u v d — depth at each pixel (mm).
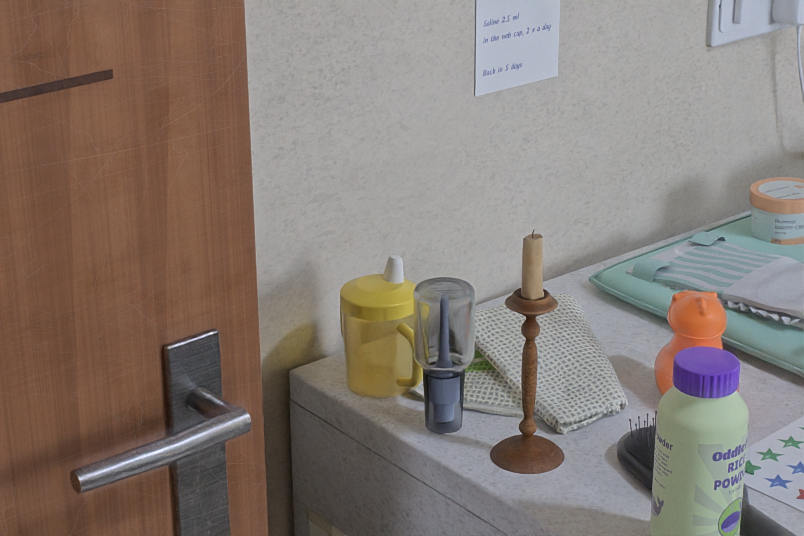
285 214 1398
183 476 1098
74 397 1026
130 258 1023
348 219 1445
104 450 1055
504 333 1414
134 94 989
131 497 1081
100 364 1032
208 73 1021
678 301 1363
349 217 1445
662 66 1650
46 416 1016
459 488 1274
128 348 1043
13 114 938
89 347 1023
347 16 1375
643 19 1611
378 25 1399
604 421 1346
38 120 950
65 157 970
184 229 1045
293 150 1382
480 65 1487
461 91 1485
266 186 1376
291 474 1496
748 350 1441
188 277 1058
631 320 1529
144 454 1005
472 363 1412
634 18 1602
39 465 1024
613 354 1462
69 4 941
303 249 1423
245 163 1062
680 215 1743
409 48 1429
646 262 1567
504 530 1241
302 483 1468
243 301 1095
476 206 1542
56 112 957
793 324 1462
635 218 1697
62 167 971
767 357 1426
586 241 1658
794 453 1292
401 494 1343
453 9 1448
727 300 1496
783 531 1156
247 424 1051
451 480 1280
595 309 1553
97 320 1021
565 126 1587
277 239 1401
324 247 1437
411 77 1441
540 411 1336
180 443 1019
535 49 1526
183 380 1073
